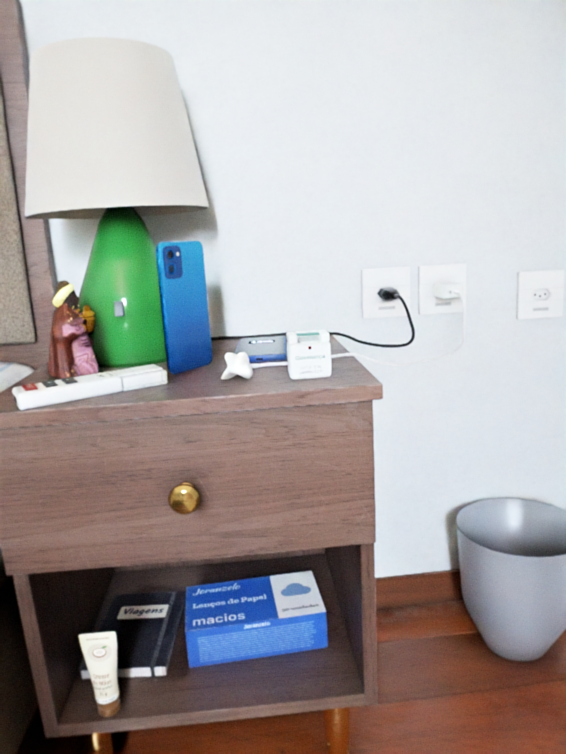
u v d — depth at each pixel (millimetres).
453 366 1041
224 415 626
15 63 848
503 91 945
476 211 984
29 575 673
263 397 617
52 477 625
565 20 928
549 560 864
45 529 637
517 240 1001
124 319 770
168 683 780
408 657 995
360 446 646
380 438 1059
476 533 1063
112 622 892
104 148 685
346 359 761
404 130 946
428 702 894
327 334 660
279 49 904
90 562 650
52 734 719
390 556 1113
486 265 1006
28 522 634
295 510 657
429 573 1122
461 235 991
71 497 632
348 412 637
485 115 951
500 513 1069
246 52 901
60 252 943
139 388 667
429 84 933
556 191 988
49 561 646
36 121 707
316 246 975
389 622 1092
